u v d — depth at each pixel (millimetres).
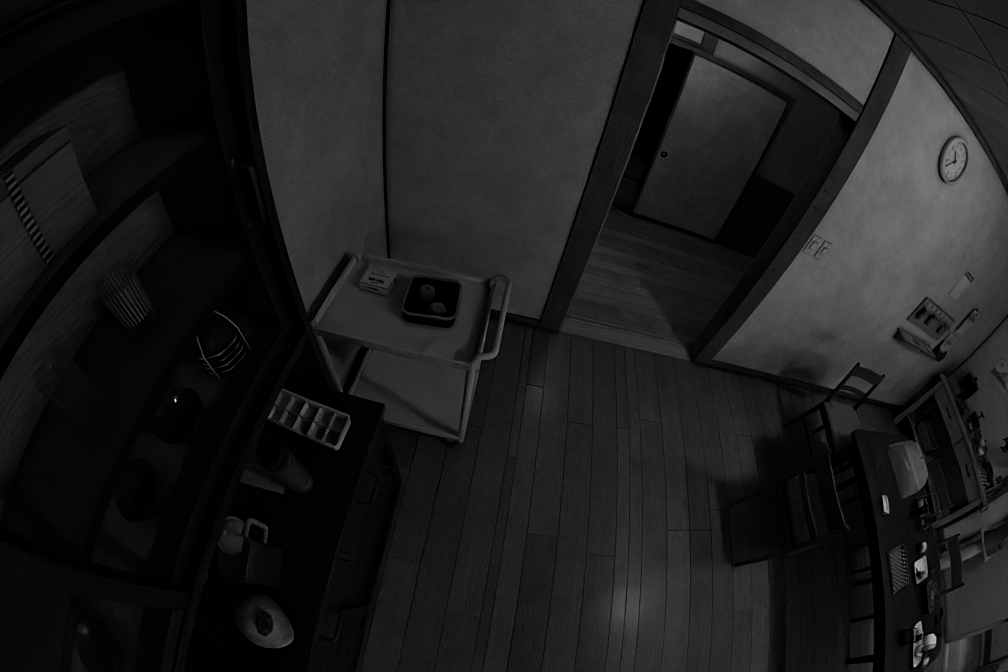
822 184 1288
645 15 987
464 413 1482
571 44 1148
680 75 5855
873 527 978
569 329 2459
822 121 2324
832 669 966
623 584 1451
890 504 1038
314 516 746
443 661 1127
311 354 799
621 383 2239
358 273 1429
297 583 630
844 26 703
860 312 1793
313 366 842
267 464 605
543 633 1268
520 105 1383
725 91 2449
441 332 1308
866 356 2082
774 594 1392
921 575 715
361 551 1094
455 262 2113
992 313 1265
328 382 898
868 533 1032
